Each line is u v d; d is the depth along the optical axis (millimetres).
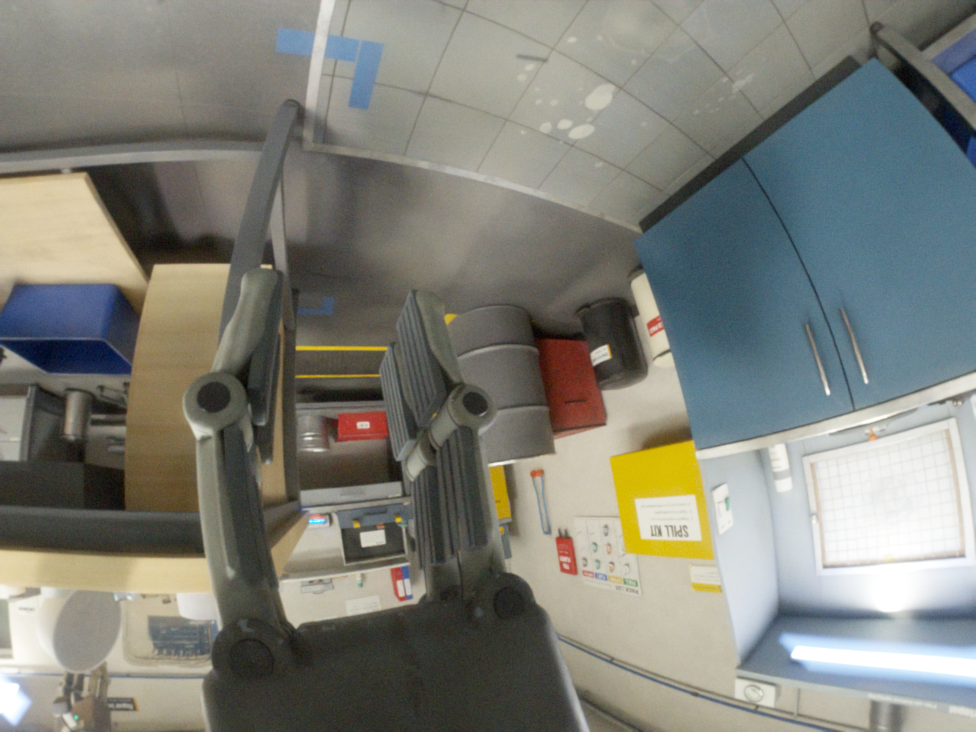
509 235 1142
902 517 598
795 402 652
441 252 1174
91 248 447
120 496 481
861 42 349
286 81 475
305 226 897
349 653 50
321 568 2404
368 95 565
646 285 1447
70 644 157
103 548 220
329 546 2498
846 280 525
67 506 326
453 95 609
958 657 269
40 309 427
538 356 1814
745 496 973
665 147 799
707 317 874
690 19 429
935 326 351
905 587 529
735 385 802
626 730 1596
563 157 828
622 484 1613
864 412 498
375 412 2576
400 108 616
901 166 356
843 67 417
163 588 228
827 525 839
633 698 1665
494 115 678
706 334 880
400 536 2656
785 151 599
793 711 802
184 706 1373
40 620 141
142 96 351
